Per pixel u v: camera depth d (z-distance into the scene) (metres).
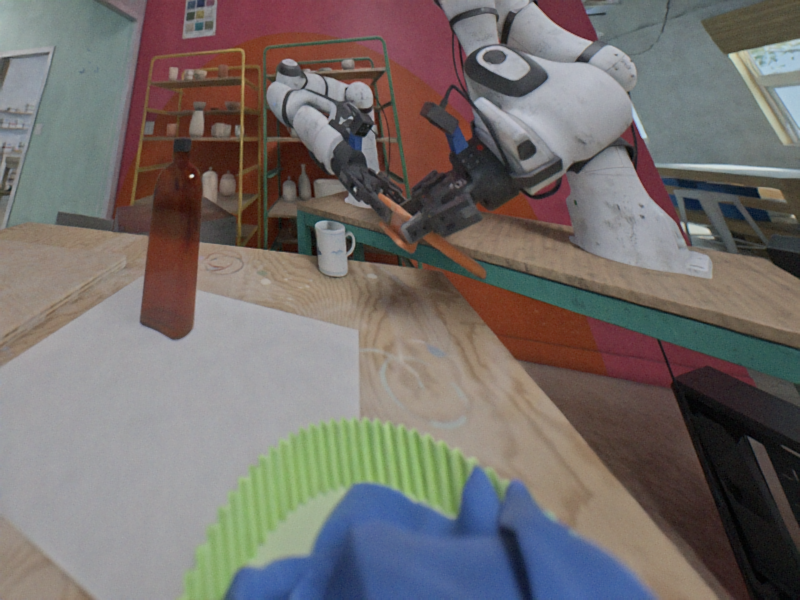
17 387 0.274
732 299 0.407
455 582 0.096
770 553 0.725
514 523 0.106
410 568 0.098
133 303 0.412
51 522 0.178
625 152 0.569
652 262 0.499
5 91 6.776
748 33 4.244
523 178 0.336
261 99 2.587
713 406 0.811
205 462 0.211
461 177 0.386
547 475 0.204
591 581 0.094
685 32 5.006
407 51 2.353
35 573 0.158
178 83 2.259
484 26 0.567
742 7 4.311
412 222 0.378
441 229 0.347
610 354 1.522
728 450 0.774
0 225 4.008
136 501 0.189
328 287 0.458
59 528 0.176
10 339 0.333
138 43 3.195
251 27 2.873
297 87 1.075
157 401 0.260
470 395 0.267
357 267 0.528
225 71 2.200
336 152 0.579
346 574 0.106
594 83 0.344
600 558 0.099
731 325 0.370
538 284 0.509
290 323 0.369
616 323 0.438
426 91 2.212
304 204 0.970
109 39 3.400
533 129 0.350
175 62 3.005
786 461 0.718
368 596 0.093
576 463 0.212
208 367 0.298
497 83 0.408
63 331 0.353
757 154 4.277
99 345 0.329
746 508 0.754
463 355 0.316
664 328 0.406
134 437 0.229
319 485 0.194
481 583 0.096
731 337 0.369
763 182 2.733
